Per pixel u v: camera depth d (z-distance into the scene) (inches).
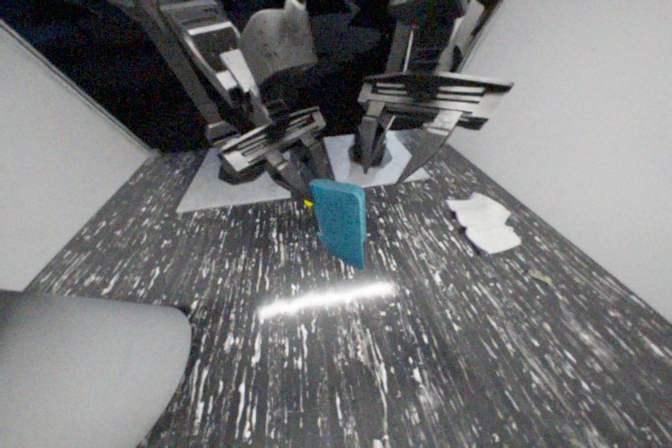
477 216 18.12
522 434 9.72
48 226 16.48
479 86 5.18
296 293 14.19
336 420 9.97
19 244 14.81
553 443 9.55
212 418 10.07
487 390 10.75
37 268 15.55
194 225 18.73
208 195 21.09
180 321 11.95
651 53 12.21
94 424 6.68
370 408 10.24
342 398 10.49
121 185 22.96
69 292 14.52
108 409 7.10
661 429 9.86
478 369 11.33
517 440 9.60
